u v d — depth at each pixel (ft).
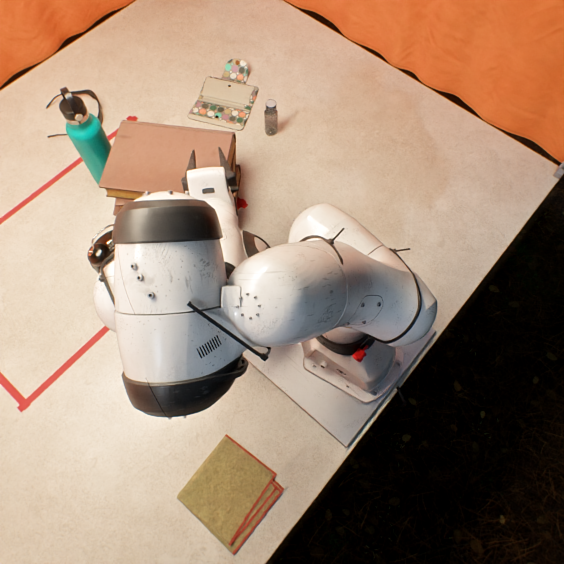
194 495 2.876
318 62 4.395
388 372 3.161
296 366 3.207
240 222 3.689
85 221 3.673
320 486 2.932
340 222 2.203
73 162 3.897
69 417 3.078
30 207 3.717
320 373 3.159
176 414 1.423
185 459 2.984
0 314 3.356
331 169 3.905
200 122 4.087
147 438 3.032
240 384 3.180
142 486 2.918
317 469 2.972
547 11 3.202
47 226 3.650
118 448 3.005
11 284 3.450
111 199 3.757
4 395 3.129
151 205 1.349
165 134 3.368
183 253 1.357
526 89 3.701
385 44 4.321
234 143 3.459
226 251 2.400
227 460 2.962
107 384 3.167
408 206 3.770
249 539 2.810
